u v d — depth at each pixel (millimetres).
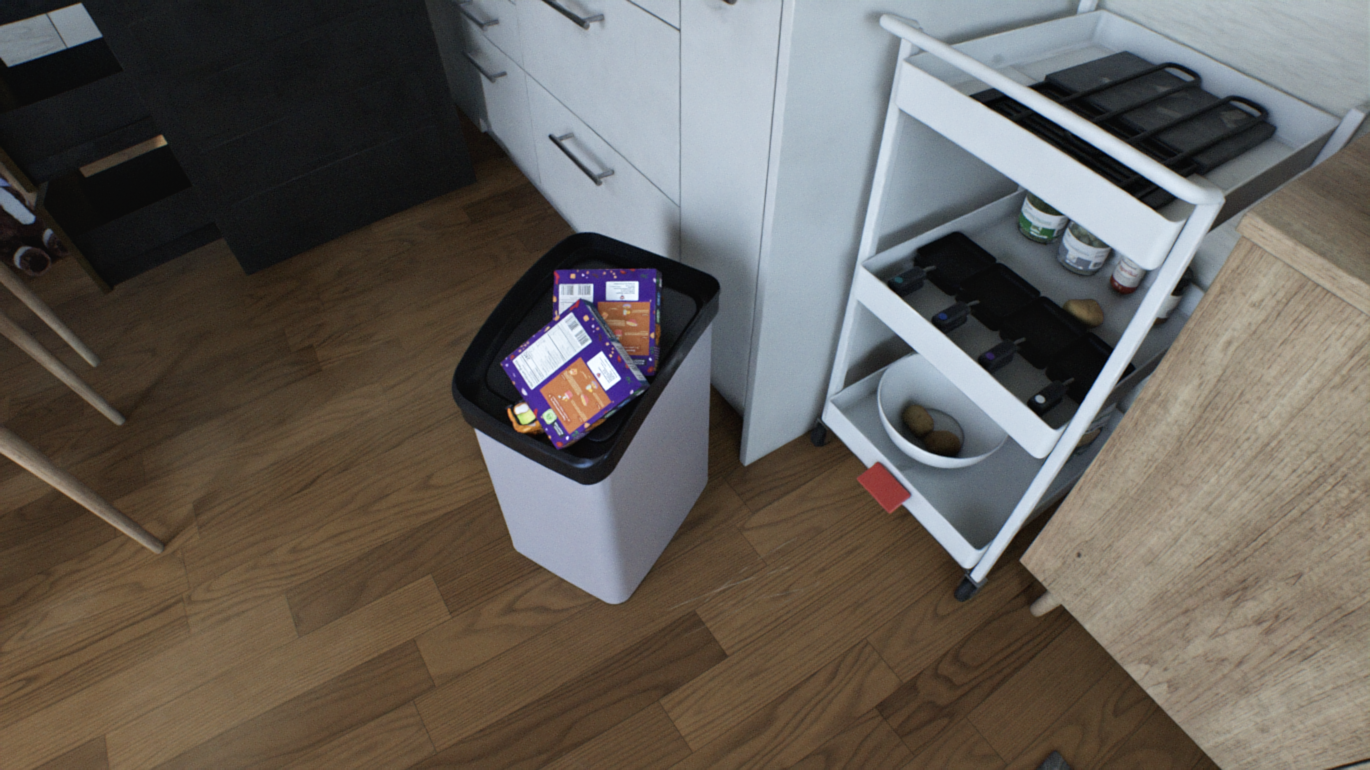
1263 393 620
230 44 1343
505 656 1116
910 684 1083
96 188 1656
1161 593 822
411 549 1238
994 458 1234
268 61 1408
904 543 1248
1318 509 609
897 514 1287
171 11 1244
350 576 1199
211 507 1281
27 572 1174
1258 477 655
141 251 1566
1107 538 872
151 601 1149
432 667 1099
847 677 1094
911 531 1264
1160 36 896
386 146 1686
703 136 992
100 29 1201
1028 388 945
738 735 1037
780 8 744
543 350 879
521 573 1212
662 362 945
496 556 1232
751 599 1184
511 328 995
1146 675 892
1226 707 788
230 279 1717
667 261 1029
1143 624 866
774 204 919
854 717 1052
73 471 1326
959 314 978
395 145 1697
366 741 1017
